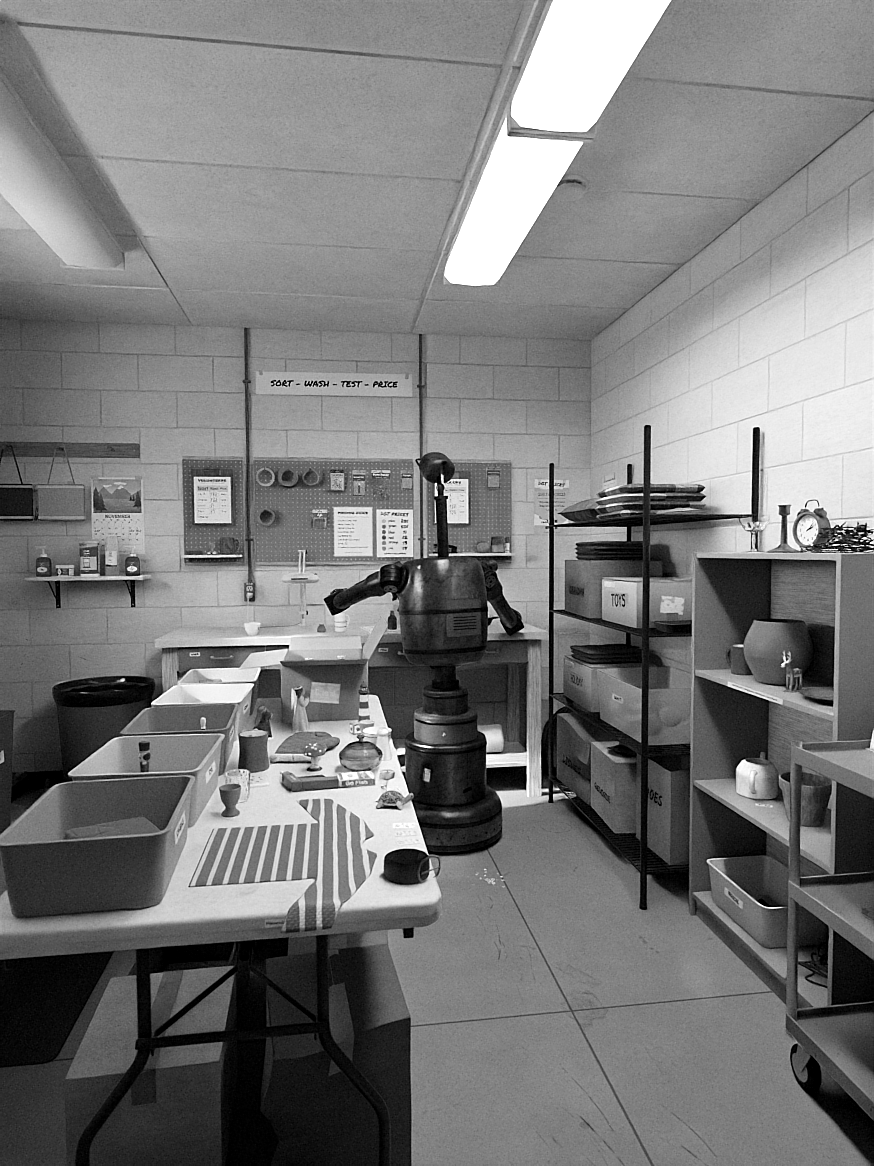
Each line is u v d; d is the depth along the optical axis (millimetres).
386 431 4356
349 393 4312
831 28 1807
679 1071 1891
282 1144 1546
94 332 4104
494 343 4421
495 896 2852
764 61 1928
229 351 4210
